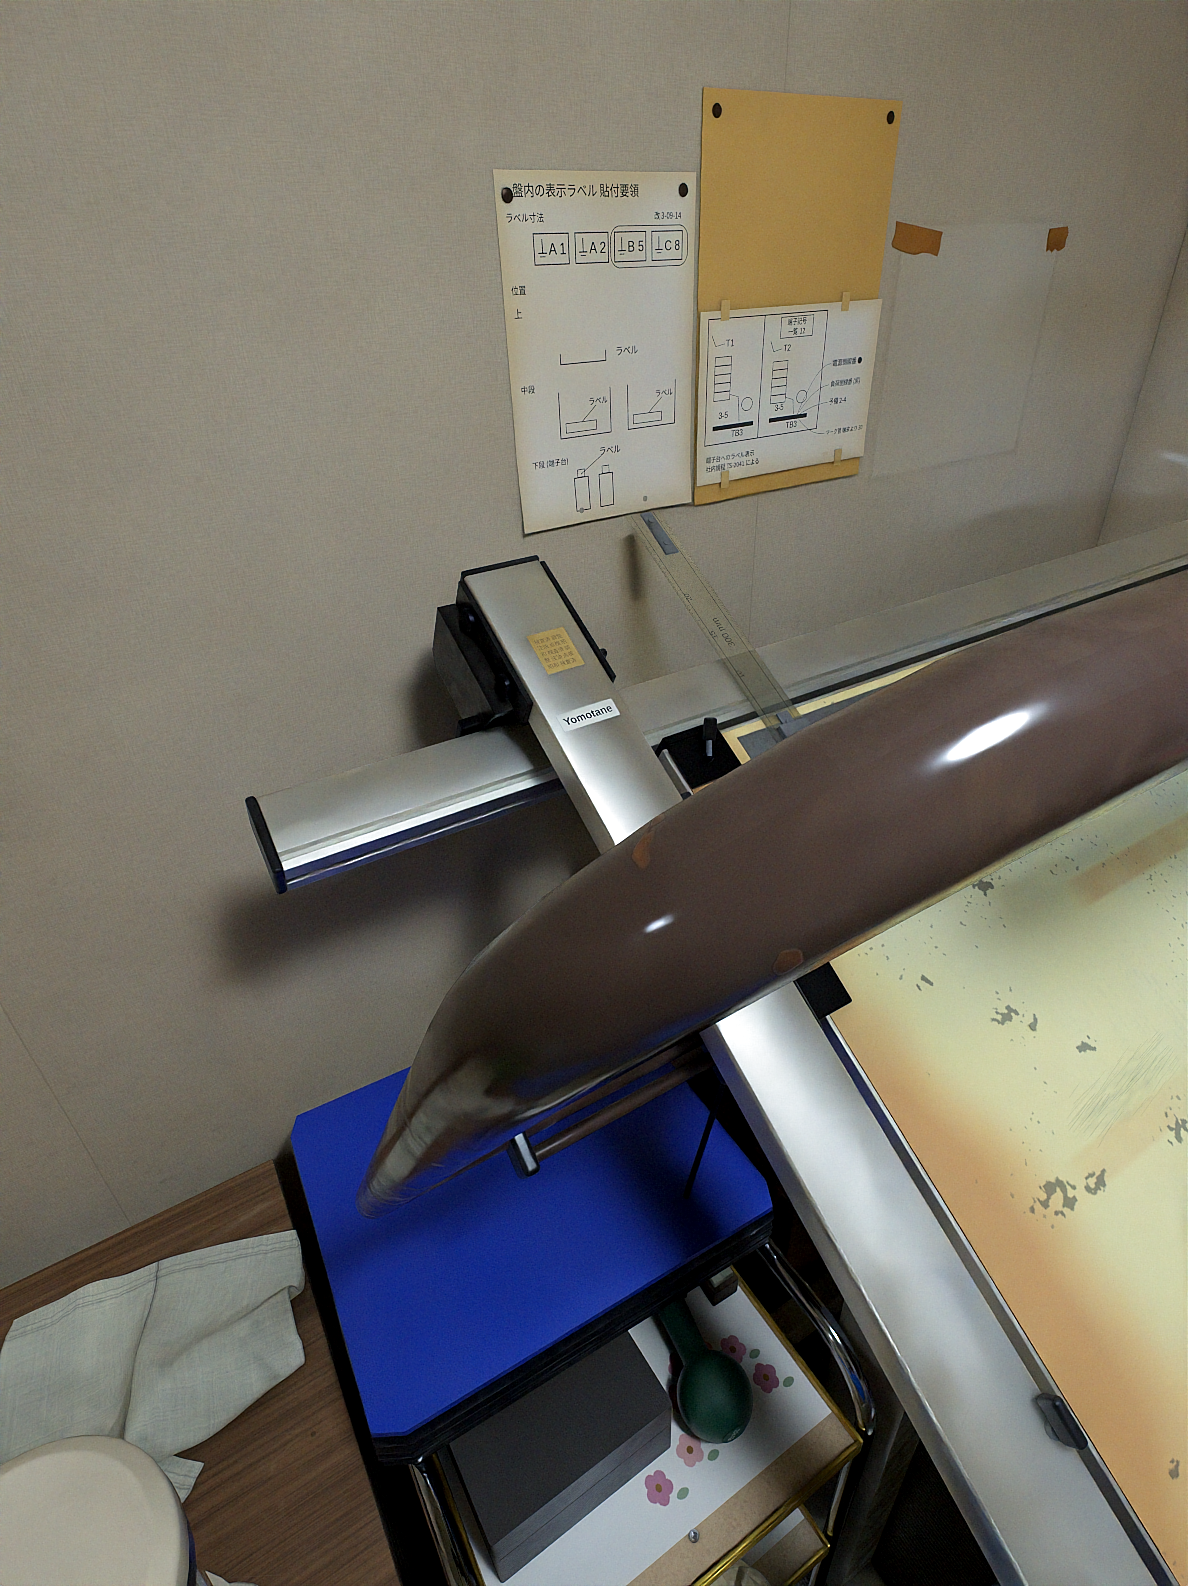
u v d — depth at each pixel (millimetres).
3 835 729
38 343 598
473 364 761
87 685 712
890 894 75
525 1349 705
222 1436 741
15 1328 824
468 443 790
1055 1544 452
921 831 73
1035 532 1324
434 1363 698
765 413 947
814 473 1026
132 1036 882
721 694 792
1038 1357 560
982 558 1282
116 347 622
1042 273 1083
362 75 627
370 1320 729
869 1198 521
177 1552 379
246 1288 847
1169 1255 617
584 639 693
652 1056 88
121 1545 379
